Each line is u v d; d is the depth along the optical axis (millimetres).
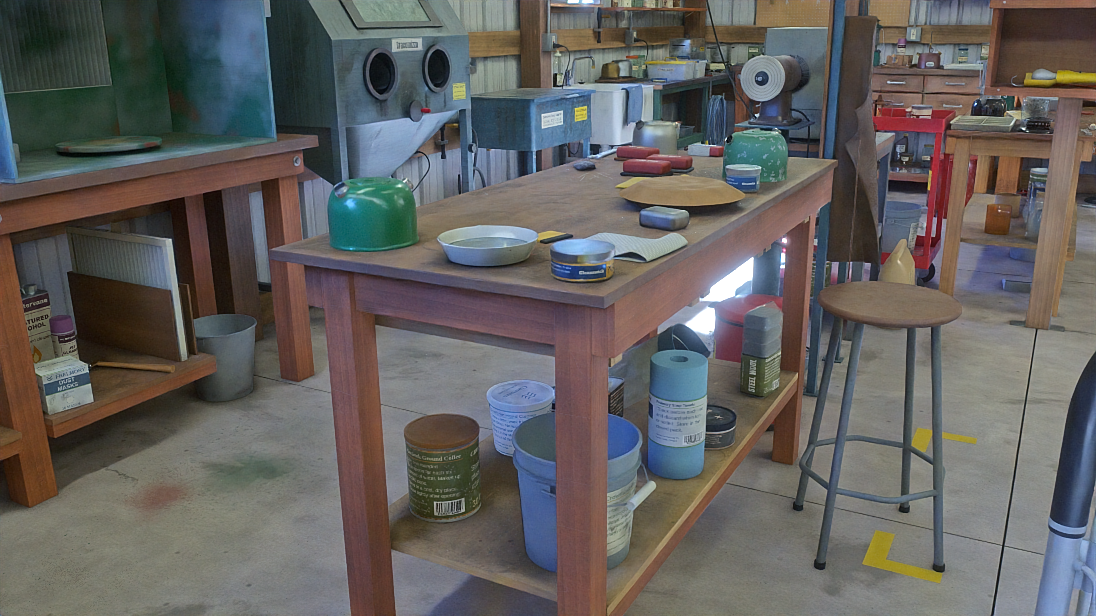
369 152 3825
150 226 3582
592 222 1815
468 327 1529
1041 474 2704
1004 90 3539
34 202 2433
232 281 3751
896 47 7405
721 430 2194
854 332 2136
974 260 5086
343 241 1610
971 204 5051
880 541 2370
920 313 2090
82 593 2187
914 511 2512
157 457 2876
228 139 3092
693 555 2320
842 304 2162
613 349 1392
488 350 3781
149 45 3197
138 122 3201
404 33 3769
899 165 7316
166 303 2946
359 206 1584
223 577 2247
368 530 1759
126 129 3163
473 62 4196
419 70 3872
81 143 2795
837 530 2424
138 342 3070
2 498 2632
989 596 2137
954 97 6631
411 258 1555
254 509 2562
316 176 4294
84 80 3029
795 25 7659
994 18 3470
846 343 3814
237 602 2149
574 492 1497
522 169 5996
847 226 3126
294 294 3386
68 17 2937
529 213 1906
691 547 2356
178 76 3243
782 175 2257
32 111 2864
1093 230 5769
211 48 3132
